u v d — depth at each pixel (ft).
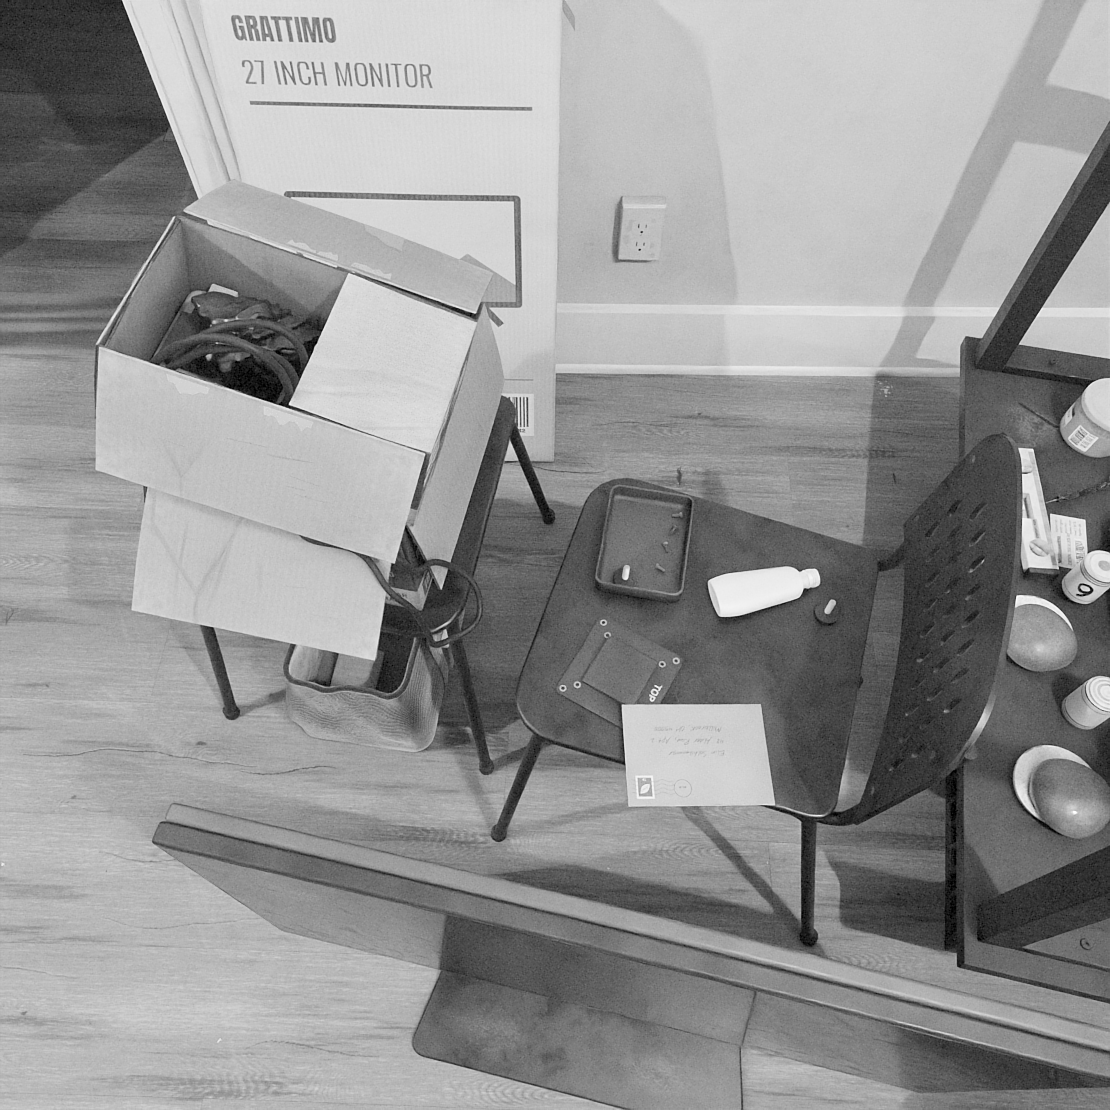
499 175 4.561
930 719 3.115
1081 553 4.635
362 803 4.982
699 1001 3.260
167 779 5.032
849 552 4.068
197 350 2.772
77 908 4.713
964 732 2.756
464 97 4.286
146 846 4.862
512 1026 4.443
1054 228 4.436
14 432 6.129
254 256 3.205
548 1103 4.329
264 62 4.182
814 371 6.436
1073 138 5.016
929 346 6.255
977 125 4.946
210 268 3.304
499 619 5.521
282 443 2.938
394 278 3.221
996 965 3.714
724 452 6.137
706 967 2.794
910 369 6.435
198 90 4.701
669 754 3.586
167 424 2.937
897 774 3.126
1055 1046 2.712
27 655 5.370
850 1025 2.931
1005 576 2.959
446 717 5.221
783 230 5.526
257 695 5.270
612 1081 4.340
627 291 5.939
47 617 5.487
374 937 3.809
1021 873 3.886
